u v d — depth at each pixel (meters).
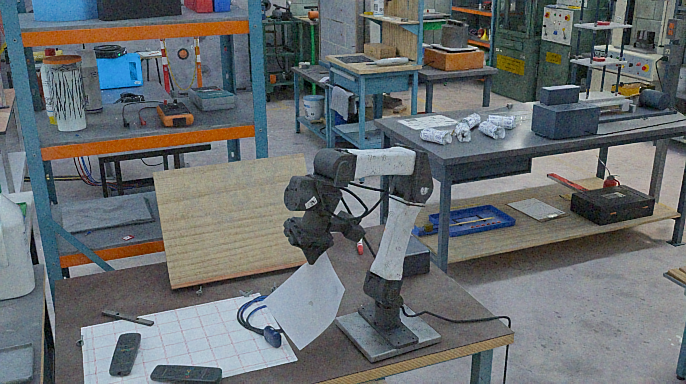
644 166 5.402
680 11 5.516
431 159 3.347
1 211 1.706
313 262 1.547
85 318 1.779
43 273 1.891
